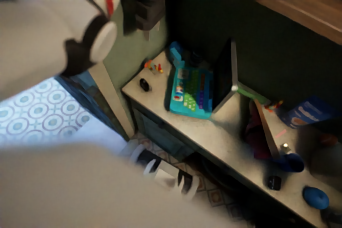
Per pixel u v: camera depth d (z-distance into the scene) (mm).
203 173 1236
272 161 631
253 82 757
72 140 75
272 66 643
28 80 159
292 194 585
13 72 138
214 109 558
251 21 564
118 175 62
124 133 1122
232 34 640
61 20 199
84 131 1312
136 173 68
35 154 53
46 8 186
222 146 628
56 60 185
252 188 684
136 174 67
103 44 235
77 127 1318
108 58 522
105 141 1301
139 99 666
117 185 57
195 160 1272
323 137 674
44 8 184
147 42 671
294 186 599
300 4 324
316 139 709
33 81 168
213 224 62
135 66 701
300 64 575
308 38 504
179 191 71
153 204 57
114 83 637
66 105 1388
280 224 1148
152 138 1189
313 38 497
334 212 558
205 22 670
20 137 1221
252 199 1139
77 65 219
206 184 1269
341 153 696
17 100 1344
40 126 1278
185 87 669
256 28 571
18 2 167
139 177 66
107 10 258
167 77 740
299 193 590
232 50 498
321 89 598
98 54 240
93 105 850
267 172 608
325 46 494
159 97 685
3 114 1277
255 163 617
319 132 728
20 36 144
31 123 1278
